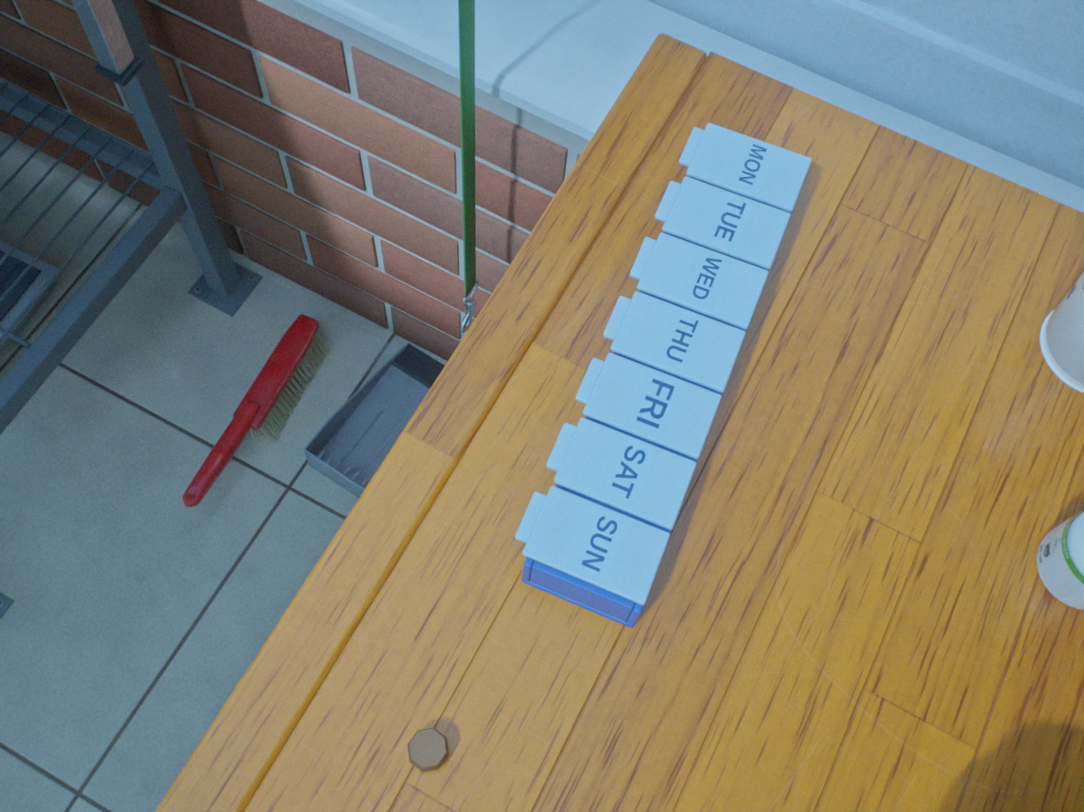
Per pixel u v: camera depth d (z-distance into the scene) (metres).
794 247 0.442
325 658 0.366
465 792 0.351
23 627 1.256
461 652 0.369
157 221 1.218
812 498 0.398
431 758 0.347
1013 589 0.387
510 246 1.095
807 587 0.384
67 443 1.349
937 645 0.378
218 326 1.425
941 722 0.367
